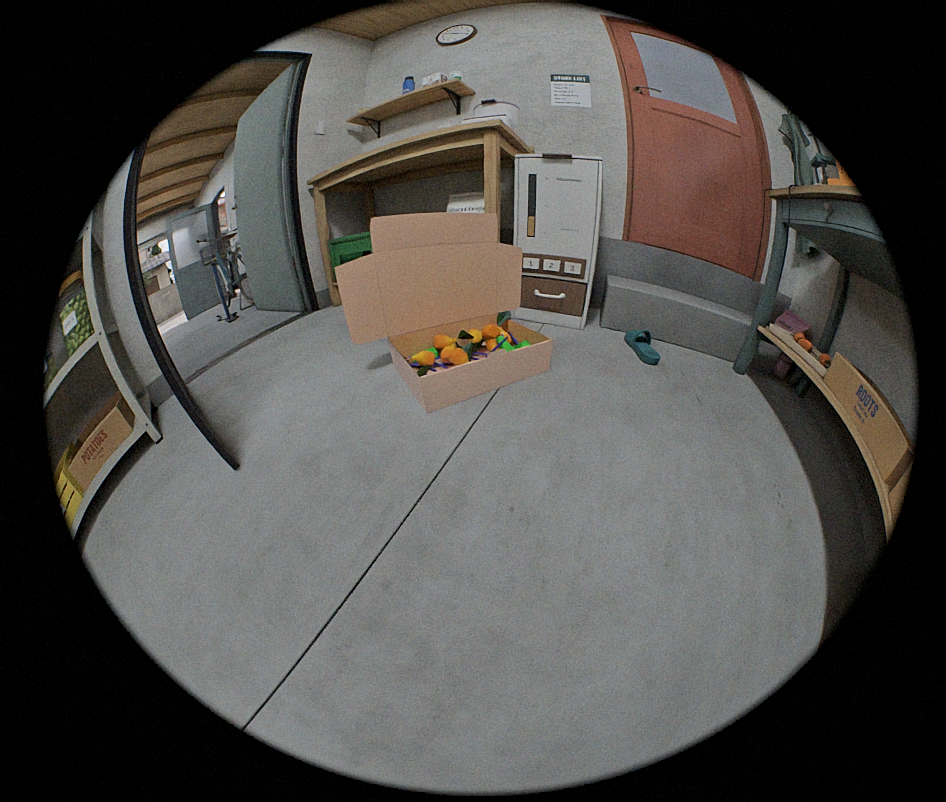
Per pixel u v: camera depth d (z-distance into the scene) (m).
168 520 0.230
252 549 0.259
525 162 0.615
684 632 0.158
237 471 0.382
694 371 0.705
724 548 0.247
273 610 0.187
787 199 0.213
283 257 1.098
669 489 0.365
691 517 0.312
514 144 0.677
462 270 0.654
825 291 0.352
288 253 1.078
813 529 0.176
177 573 0.151
